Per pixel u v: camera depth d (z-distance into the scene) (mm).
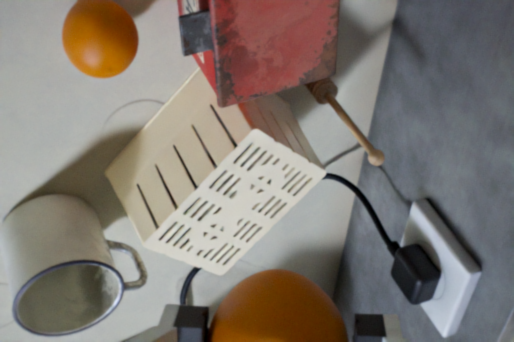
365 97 668
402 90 629
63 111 548
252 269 771
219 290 772
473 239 582
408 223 641
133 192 574
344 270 820
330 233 784
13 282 554
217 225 570
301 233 764
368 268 764
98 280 615
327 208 754
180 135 562
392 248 639
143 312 745
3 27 486
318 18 478
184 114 566
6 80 512
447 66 564
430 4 566
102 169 600
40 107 538
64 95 539
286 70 497
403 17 604
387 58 640
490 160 541
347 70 637
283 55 487
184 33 448
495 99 520
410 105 623
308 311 239
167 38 542
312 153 585
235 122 530
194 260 586
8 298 654
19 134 546
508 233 540
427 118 604
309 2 467
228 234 582
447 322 618
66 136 564
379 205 712
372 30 618
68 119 554
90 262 547
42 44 505
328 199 745
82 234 569
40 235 560
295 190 579
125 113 572
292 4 463
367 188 727
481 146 547
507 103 510
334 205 755
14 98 524
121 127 579
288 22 471
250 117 526
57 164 578
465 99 552
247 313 238
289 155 550
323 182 724
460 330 628
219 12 445
